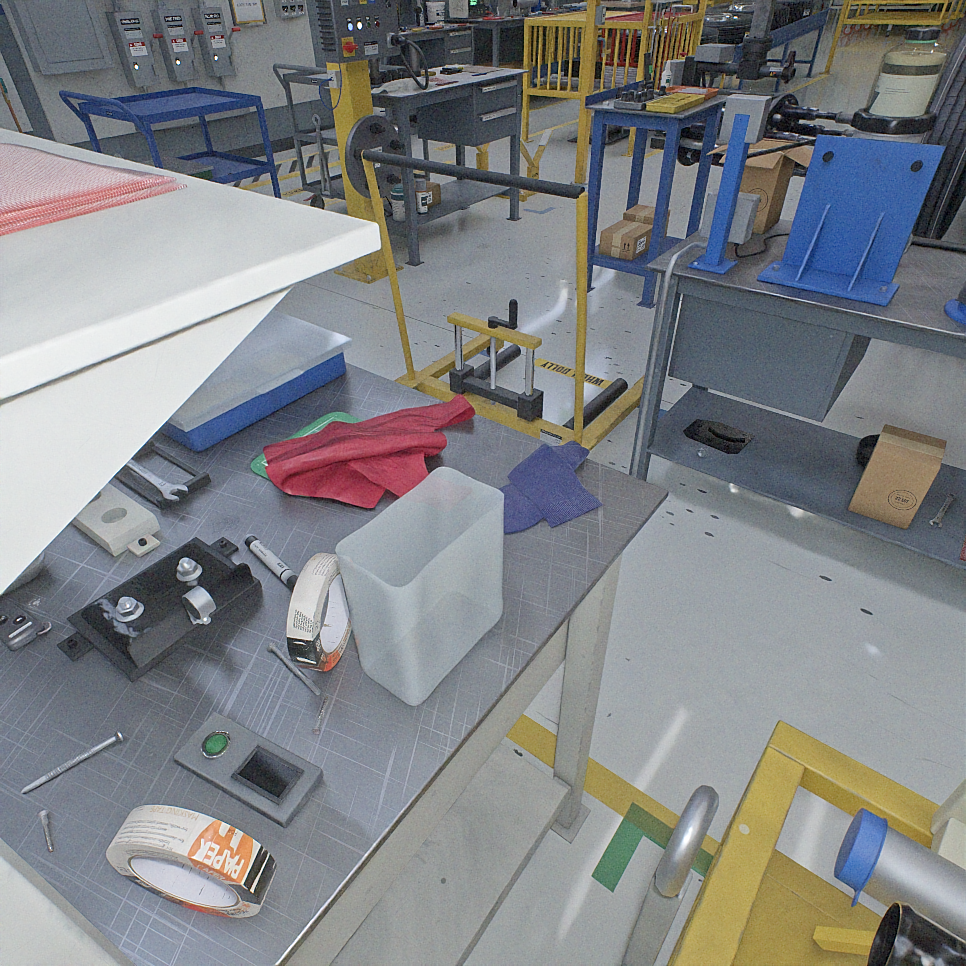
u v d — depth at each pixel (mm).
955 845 756
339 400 1051
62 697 630
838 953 970
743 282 1660
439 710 611
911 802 831
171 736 596
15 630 678
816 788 878
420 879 1136
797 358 1734
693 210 3550
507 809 1226
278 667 652
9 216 278
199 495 866
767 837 800
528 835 1189
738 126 1536
